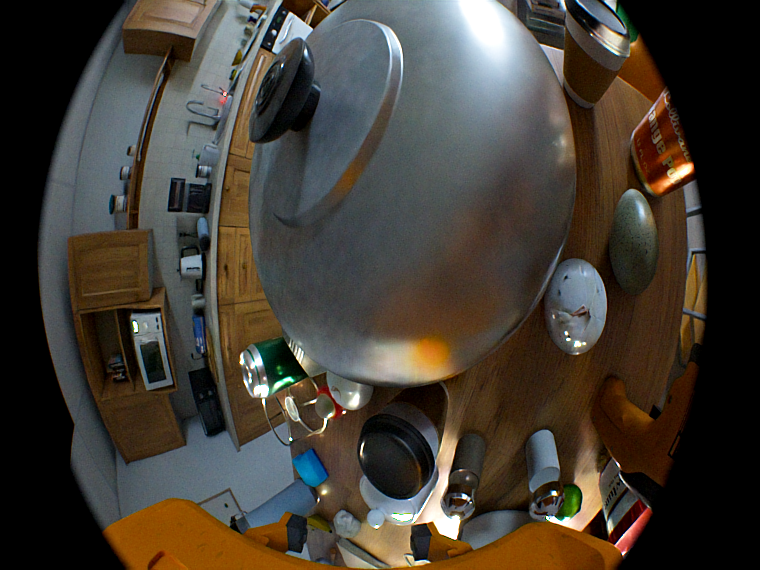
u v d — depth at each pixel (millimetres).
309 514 436
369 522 148
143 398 643
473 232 51
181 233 1060
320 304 85
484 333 60
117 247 464
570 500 68
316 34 82
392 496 111
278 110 55
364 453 129
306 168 77
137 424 541
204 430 1106
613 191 74
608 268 88
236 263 1146
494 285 53
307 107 69
